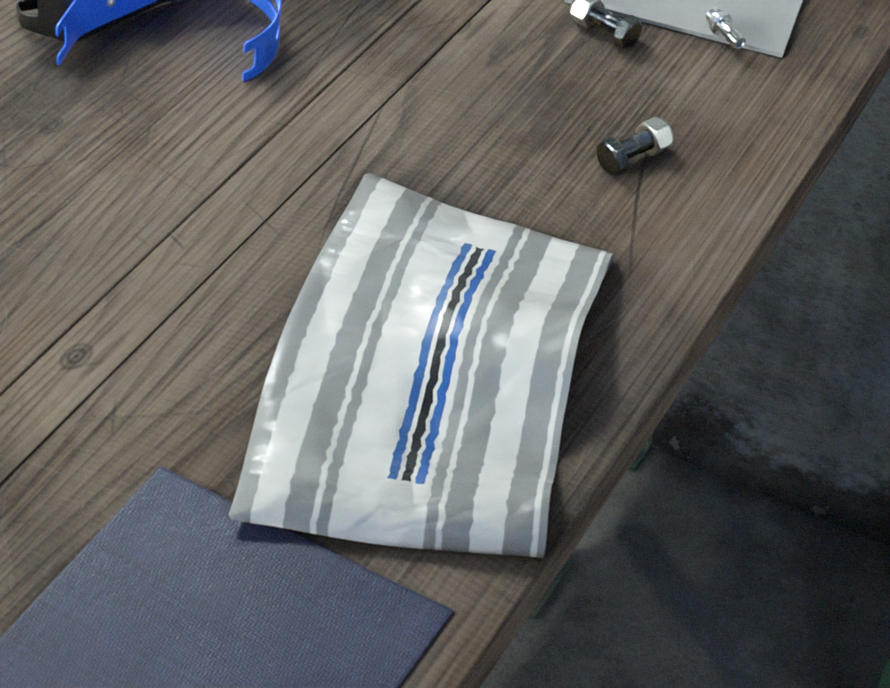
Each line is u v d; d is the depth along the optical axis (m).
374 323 1.109
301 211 1.208
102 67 1.307
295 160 1.248
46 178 1.207
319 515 0.991
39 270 1.137
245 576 0.966
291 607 0.953
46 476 1.007
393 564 0.986
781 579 2.225
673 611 2.172
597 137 1.300
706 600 2.189
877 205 2.028
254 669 0.919
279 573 0.971
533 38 1.386
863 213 2.042
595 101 1.333
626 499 2.308
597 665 2.098
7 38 1.323
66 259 1.148
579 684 2.074
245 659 0.923
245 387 1.079
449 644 0.947
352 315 1.113
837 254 2.087
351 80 1.324
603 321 1.154
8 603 0.934
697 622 2.161
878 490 2.241
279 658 0.926
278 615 0.948
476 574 0.987
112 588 0.949
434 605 0.965
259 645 0.931
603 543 2.247
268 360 1.098
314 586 0.966
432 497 1.003
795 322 2.166
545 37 1.389
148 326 1.110
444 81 1.334
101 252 1.157
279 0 1.329
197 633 0.933
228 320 1.122
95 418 1.046
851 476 2.249
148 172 1.223
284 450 1.018
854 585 2.226
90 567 0.958
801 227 2.092
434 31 1.381
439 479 1.020
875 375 2.151
